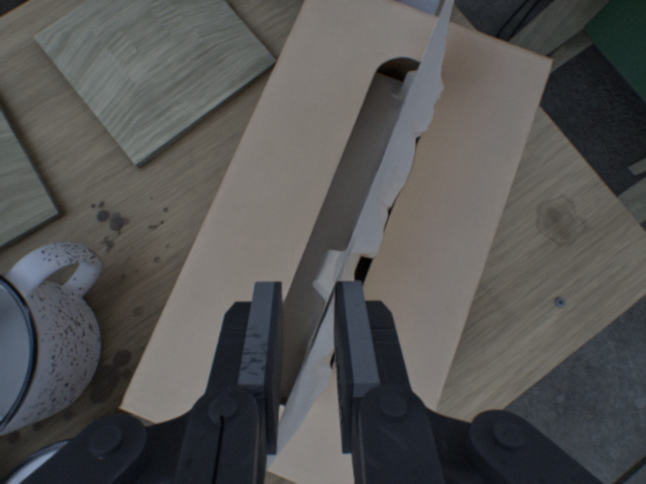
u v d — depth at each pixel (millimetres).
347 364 91
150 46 293
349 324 101
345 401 89
